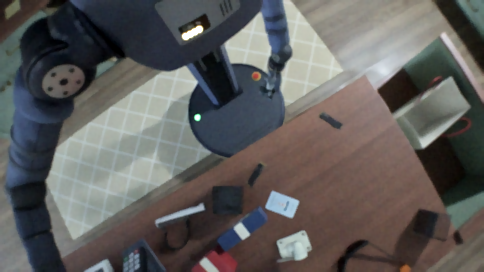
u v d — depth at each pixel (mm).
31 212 513
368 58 1810
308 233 835
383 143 847
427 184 819
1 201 1914
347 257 775
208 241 856
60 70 345
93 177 1863
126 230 880
